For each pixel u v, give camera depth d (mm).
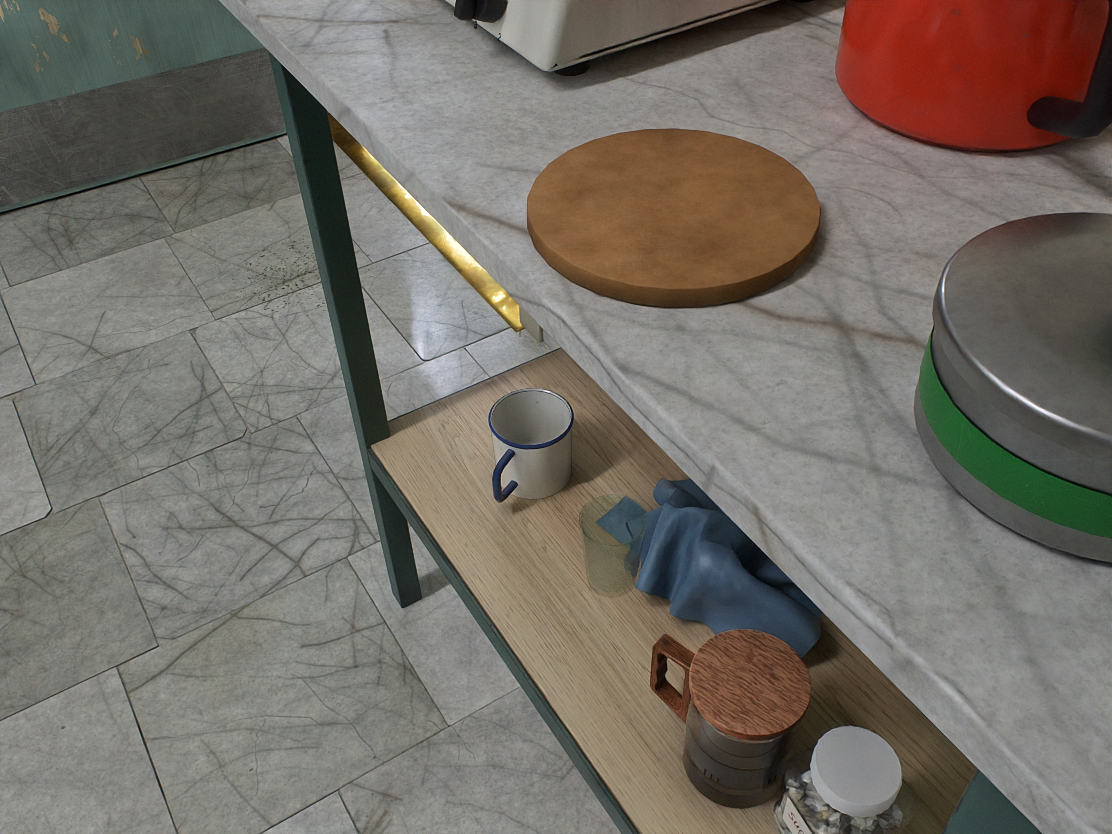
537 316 501
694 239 497
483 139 595
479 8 638
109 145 2030
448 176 567
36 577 1377
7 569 1388
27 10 1819
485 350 1691
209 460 1524
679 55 667
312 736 1200
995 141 558
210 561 1389
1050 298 369
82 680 1262
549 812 1129
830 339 460
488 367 1660
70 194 2063
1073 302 366
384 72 659
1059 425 332
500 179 563
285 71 814
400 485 1072
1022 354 350
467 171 570
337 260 947
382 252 1897
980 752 330
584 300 485
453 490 1065
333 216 917
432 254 1888
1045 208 531
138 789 1159
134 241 1940
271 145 2187
